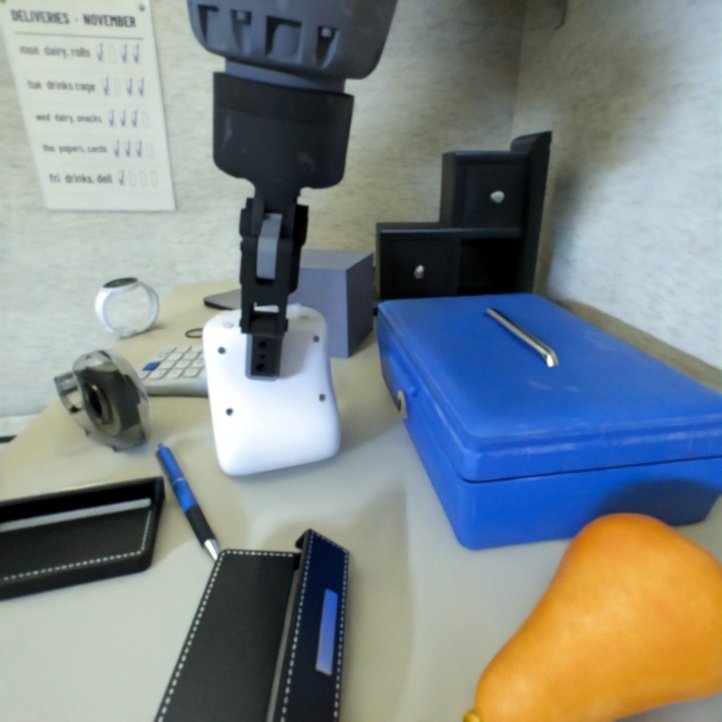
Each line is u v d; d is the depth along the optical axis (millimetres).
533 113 751
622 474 254
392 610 236
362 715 192
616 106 550
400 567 260
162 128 778
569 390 273
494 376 291
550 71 693
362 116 801
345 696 198
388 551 271
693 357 454
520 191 622
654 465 255
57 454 365
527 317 395
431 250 649
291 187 245
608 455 248
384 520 294
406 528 287
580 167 628
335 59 214
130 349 564
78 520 280
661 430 248
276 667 203
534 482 247
